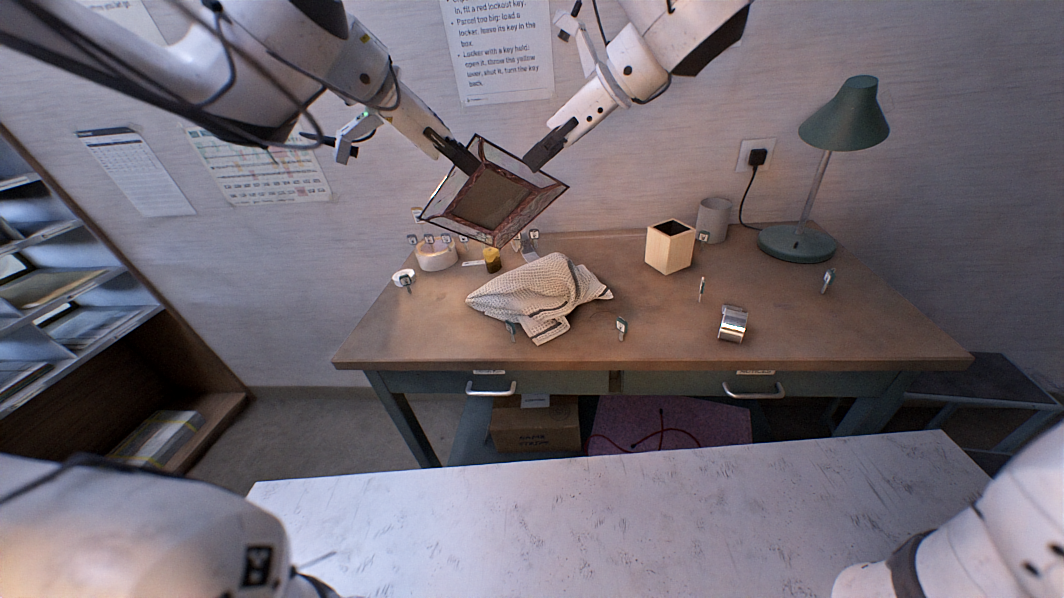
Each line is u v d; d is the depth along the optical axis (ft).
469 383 2.572
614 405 4.495
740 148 3.101
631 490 1.682
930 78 2.711
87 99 3.325
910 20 2.522
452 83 2.997
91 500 0.571
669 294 2.677
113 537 0.513
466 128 3.204
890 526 1.474
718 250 3.101
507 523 1.618
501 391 2.489
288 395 5.996
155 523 0.541
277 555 0.626
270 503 1.793
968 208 3.266
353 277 4.355
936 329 2.165
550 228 3.736
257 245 4.182
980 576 0.825
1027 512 0.546
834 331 2.229
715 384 2.399
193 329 5.192
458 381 2.607
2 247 3.522
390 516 1.690
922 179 3.148
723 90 2.868
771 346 2.180
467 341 2.472
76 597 0.457
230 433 5.612
